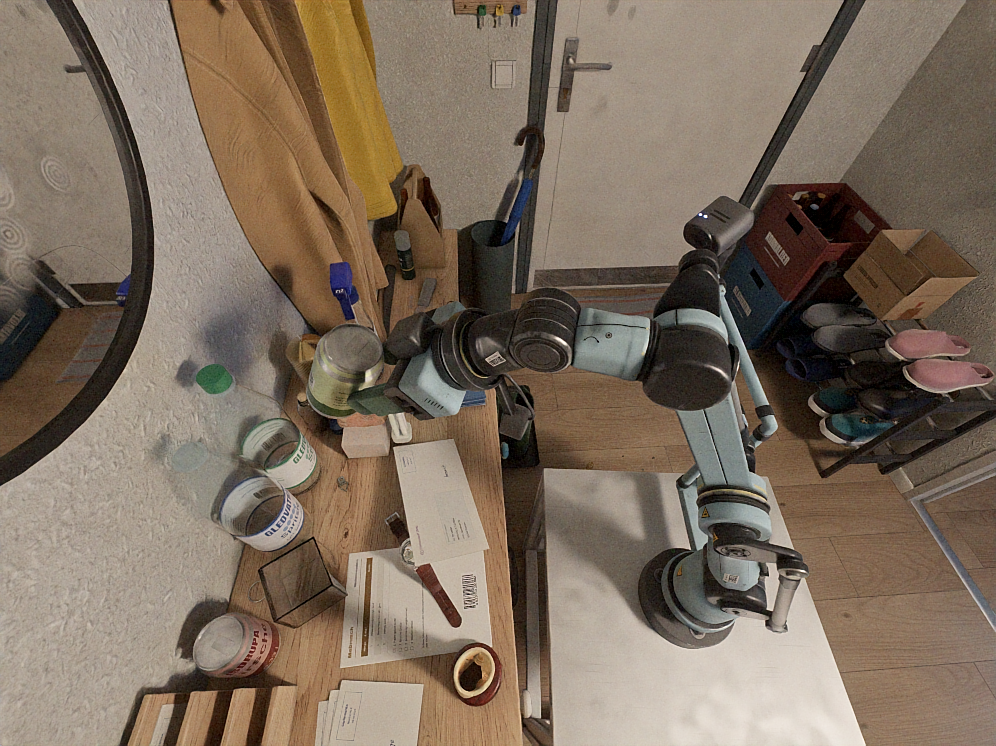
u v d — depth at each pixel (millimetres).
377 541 681
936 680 1287
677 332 284
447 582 647
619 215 1923
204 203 611
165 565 507
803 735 681
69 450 393
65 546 385
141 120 498
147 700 445
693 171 1775
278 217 786
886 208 1652
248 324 719
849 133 1688
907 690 1271
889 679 1287
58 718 373
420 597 635
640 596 785
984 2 1318
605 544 850
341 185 832
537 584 1299
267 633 555
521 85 1478
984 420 1333
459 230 1932
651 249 2089
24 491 353
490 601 633
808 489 1639
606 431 1774
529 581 1304
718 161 1747
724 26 1379
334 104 1052
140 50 501
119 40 471
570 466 1679
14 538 343
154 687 482
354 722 546
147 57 512
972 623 1379
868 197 1724
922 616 1388
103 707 417
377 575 651
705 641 716
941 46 1440
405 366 366
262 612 620
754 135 1670
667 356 277
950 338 1387
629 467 1680
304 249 845
